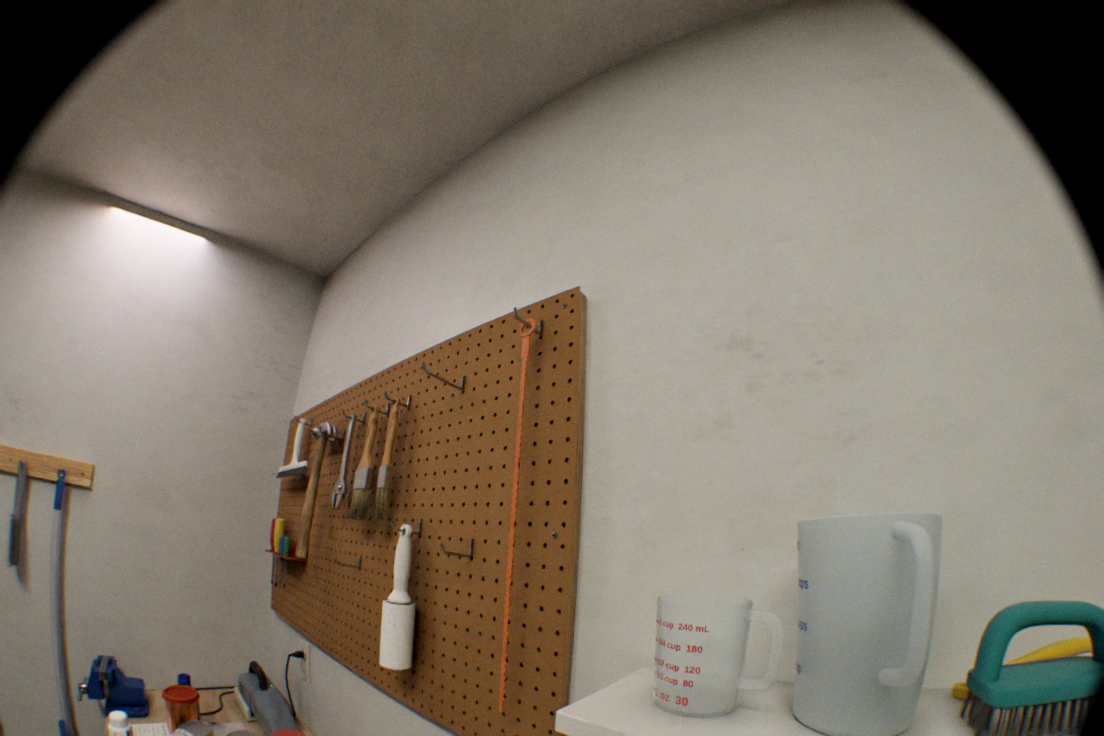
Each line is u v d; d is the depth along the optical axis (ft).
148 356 2.958
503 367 1.916
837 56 0.961
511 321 1.938
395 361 2.787
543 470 1.660
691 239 1.445
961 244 0.748
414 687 1.986
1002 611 0.464
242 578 3.706
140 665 2.677
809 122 1.102
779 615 1.071
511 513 1.589
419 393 2.375
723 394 1.301
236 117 2.021
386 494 2.213
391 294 3.082
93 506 2.512
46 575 2.043
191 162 2.325
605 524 1.524
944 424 0.813
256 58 1.547
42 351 2.021
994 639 0.444
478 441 1.941
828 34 0.965
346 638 2.532
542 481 1.654
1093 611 0.282
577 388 1.615
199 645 3.221
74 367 2.325
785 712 0.788
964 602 0.707
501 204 2.334
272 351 4.076
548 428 1.678
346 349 3.489
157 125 1.772
